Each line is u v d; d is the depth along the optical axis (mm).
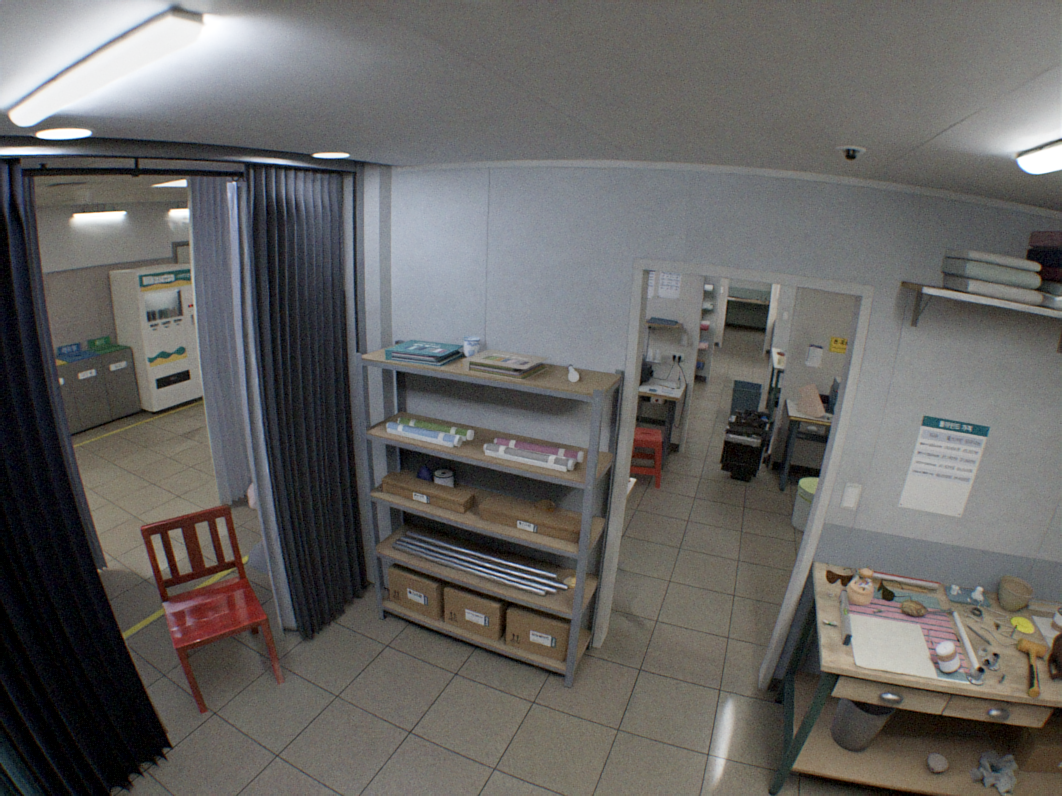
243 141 1590
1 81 627
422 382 2845
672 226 2122
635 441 4727
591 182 2203
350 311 2789
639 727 2322
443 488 2690
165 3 510
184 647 2065
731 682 2578
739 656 2763
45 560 1461
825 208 1855
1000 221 1577
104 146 1353
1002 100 638
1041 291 1495
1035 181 1115
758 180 1931
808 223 1899
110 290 5711
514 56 833
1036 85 537
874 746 1867
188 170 1827
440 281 2633
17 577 1348
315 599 2761
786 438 4978
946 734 1850
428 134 1640
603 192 2195
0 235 1182
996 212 1575
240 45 704
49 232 4833
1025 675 1418
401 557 2806
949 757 1732
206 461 4861
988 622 1720
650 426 5641
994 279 1452
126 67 611
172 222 6346
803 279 1956
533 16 650
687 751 2173
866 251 1834
